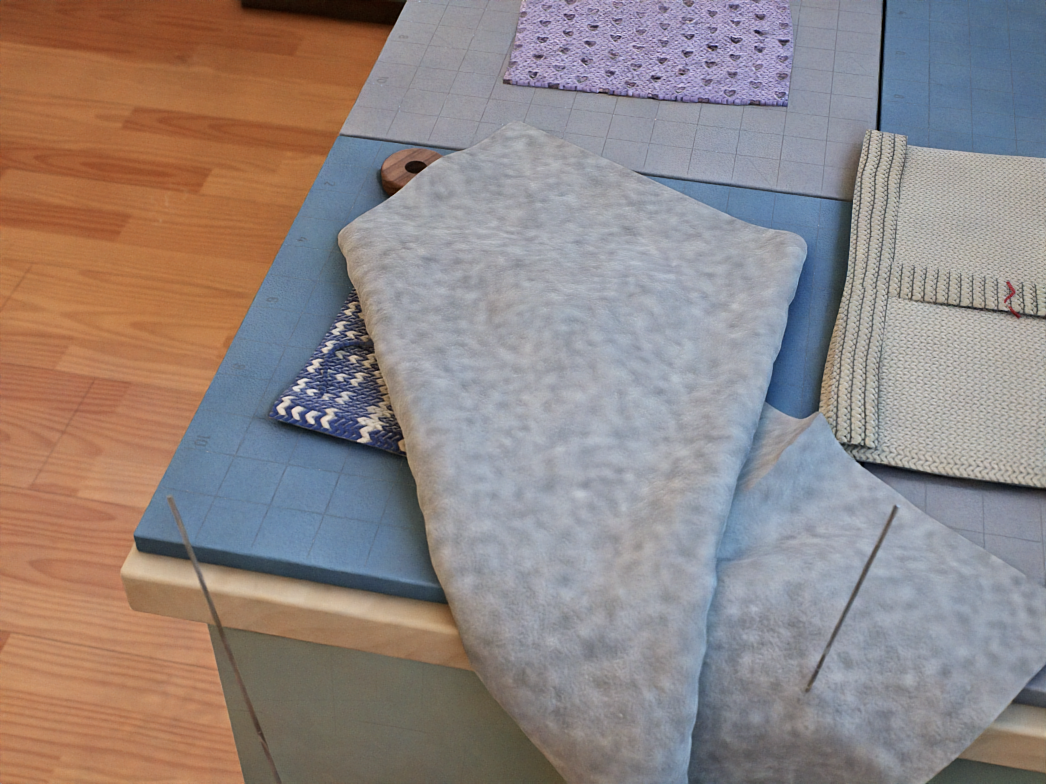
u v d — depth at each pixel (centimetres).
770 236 75.3
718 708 58.5
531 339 67.4
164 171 212.4
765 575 58.4
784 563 58.8
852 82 87.3
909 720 57.0
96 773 142.1
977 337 69.5
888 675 57.1
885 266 72.9
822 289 73.6
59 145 216.6
